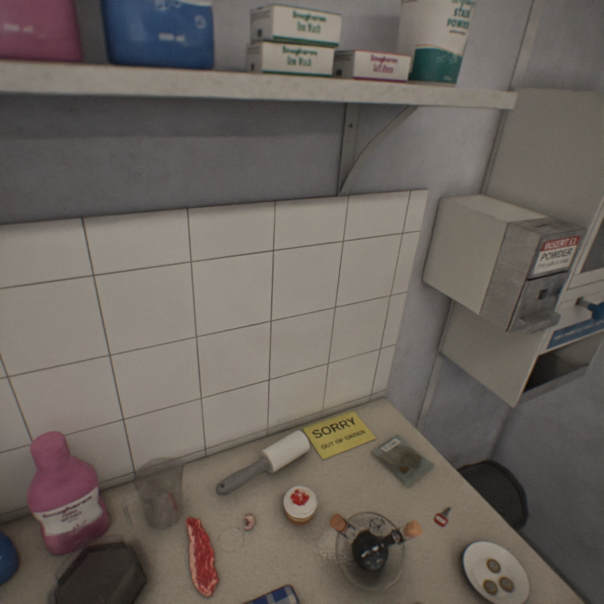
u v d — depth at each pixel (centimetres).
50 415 68.1
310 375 92.8
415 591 67.2
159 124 56.1
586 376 127.6
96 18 47.7
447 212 85.1
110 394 71.5
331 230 76.7
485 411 145.8
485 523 78.5
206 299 71.5
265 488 83.1
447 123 78.4
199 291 70.1
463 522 78.5
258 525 76.0
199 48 41.3
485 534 76.5
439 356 114.5
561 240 70.6
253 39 46.6
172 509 77.8
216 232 66.5
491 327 95.0
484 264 79.0
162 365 73.6
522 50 78.1
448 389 126.0
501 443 162.4
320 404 99.3
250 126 61.8
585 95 68.9
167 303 68.4
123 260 61.7
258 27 45.0
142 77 34.0
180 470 85.7
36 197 53.4
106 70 32.7
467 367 103.8
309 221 73.6
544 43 80.0
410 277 94.0
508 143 83.2
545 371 104.1
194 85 36.1
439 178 84.0
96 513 69.4
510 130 82.3
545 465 146.0
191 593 65.2
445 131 79.0
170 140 57.7
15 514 74.1
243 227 68.3
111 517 75.7
